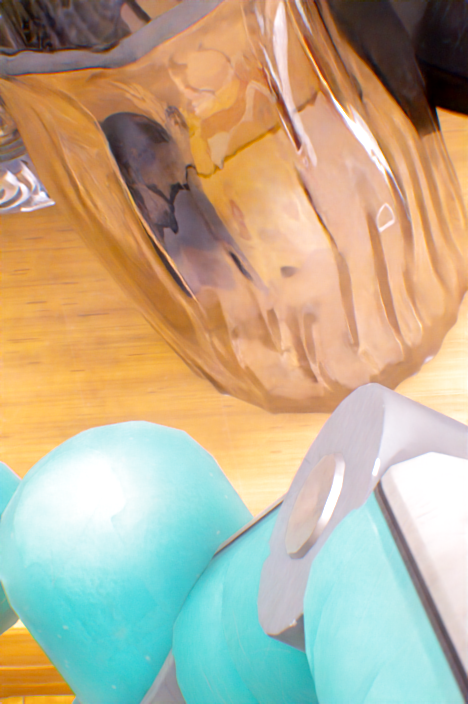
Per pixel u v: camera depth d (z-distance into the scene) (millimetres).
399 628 83
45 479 131
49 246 426
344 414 109
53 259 424
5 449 415
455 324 399
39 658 720
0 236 429
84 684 133
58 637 131
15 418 416
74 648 131
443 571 83
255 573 113
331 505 102
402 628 82
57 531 128
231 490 136
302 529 105
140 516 128
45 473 132
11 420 417
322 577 96
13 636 408
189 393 409
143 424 136
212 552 130
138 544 127
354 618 88
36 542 129
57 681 954
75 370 416
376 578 89
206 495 131
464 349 397
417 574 85
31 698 1280
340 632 89
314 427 400
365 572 91
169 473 130
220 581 121
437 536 87
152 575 128
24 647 644
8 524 133
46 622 131
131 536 127
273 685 113
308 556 103
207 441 405
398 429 100
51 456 135
